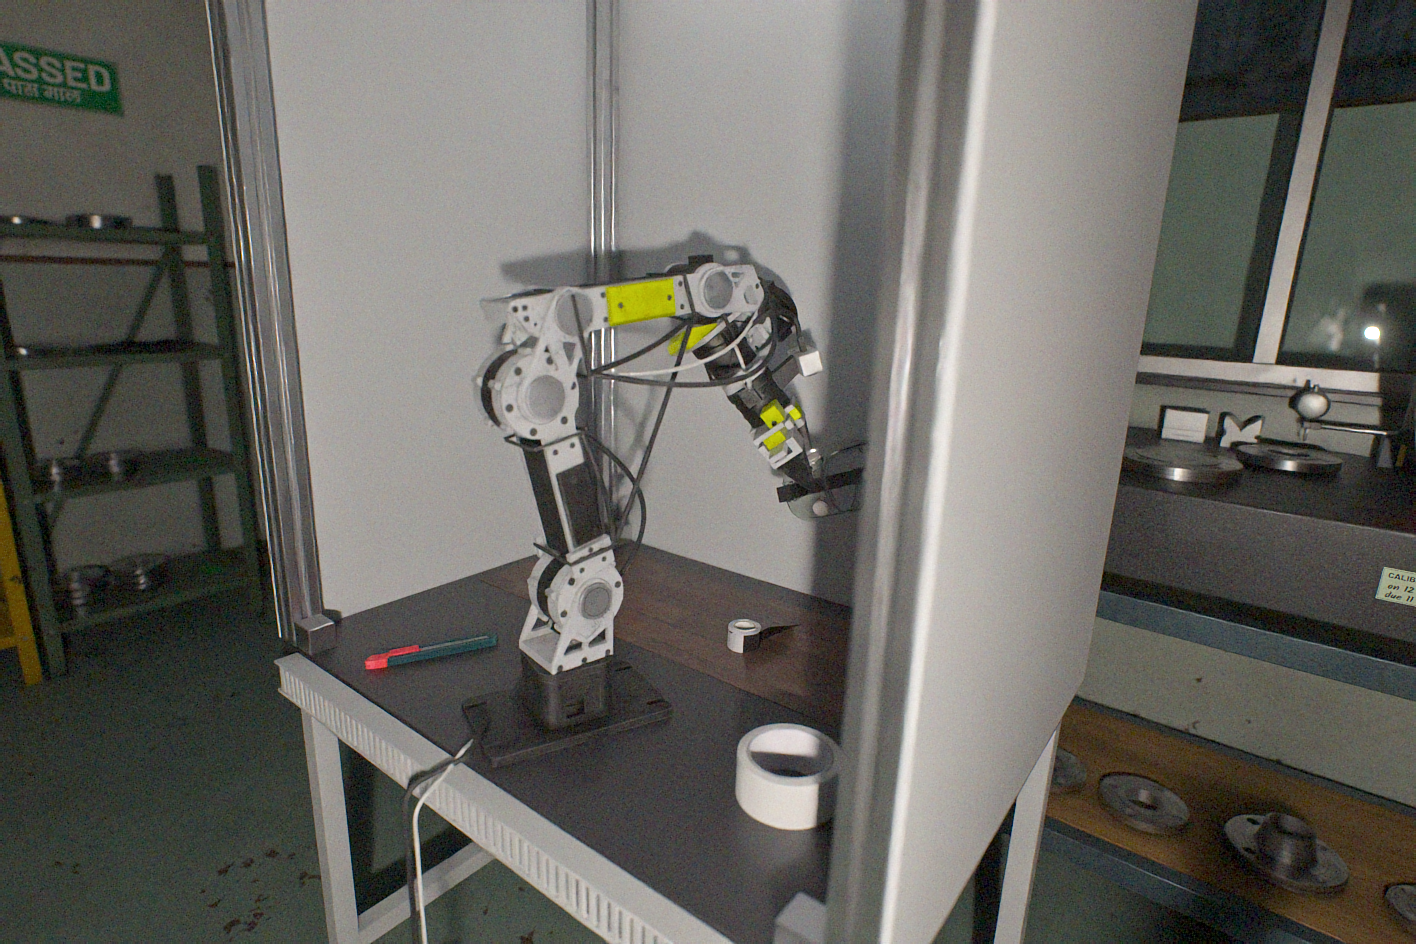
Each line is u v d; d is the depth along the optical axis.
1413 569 0.981
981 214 0.379
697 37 1.148
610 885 0.617
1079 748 1.648
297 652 0.980
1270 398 1.560
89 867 1.528
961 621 0.476
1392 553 0.991
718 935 0.572
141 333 2.565
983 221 0.383
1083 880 1.569
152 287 2.558
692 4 1.143
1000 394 0.457
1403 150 1.743
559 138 1.228
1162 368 1.703
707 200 1.191
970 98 0.359
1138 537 1.181
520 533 1.314
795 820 0.680
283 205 0.918
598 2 1.203
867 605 0.444
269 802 1.732
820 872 0.633
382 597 1.122
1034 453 0.549
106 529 2.588
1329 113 1.459
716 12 1.120
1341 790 1.532
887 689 0.446
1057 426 0.593
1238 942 1.427
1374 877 1.299
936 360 0.392
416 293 1.079
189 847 1.589
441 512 1.178
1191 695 1.752
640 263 1.299
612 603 0.820
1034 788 0.988
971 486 0.443
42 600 2.174
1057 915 1.478
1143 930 1.448
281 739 1.968
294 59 0.898
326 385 1.000
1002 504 0.504
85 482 2.255
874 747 0.469
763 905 0.597
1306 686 1.608
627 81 1.246
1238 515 1.092
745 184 1.143
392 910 1.185
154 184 2.518
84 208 2.388
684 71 1.174
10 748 1.898
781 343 1.155
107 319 2.485
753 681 0.936
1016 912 1.035
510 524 1.292
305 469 0.958
